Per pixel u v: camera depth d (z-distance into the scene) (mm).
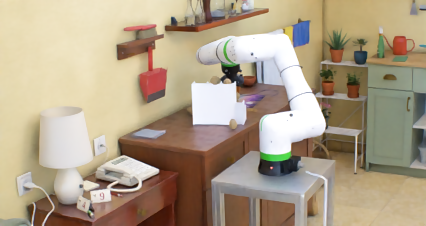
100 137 3217
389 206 4571
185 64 3808
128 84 3377
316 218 4444
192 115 3676
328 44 5446
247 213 3584
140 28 3340
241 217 3528
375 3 5278
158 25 3545
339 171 5263
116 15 3237
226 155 3318
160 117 3650
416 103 4997
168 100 3699
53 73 2906
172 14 3646
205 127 3452
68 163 2718
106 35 3189
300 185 2895
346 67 5529
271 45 3178
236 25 4269
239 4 4275
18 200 2794
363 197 4745
